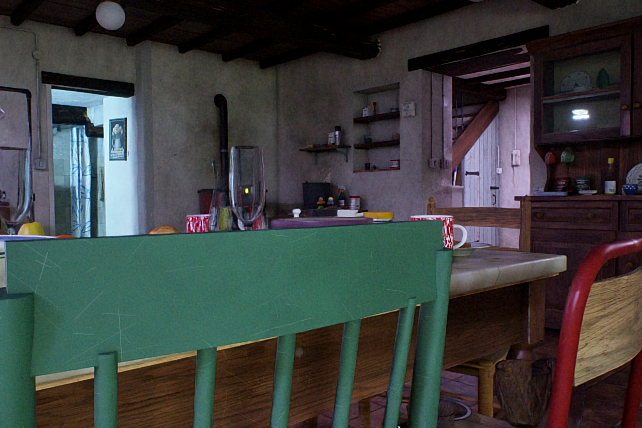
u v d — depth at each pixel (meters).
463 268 0.991
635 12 3.511
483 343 1.060
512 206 7.899
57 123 6.365
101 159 6.603
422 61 4.757
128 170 5.456
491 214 1.865
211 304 0.362
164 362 0.618
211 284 0.361
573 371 0.648
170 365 0.623
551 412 0.660
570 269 3.400
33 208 3.254
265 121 6.260
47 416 0.537
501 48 4.210
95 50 5.059
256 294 0.380
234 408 0.682
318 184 5.431
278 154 6.359
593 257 0.663
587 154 3.741
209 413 0.378
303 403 0.757
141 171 5.325
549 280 3.502
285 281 0.393
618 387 2.557
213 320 0.363
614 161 3.613
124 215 5.537
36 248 0.305
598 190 3.694
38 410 0.532
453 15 4.528
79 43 4.964
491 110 7.865
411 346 0.913
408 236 0.490
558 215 3.446
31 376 0.306
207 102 5.757
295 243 0.398
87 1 4.266
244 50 5.547
